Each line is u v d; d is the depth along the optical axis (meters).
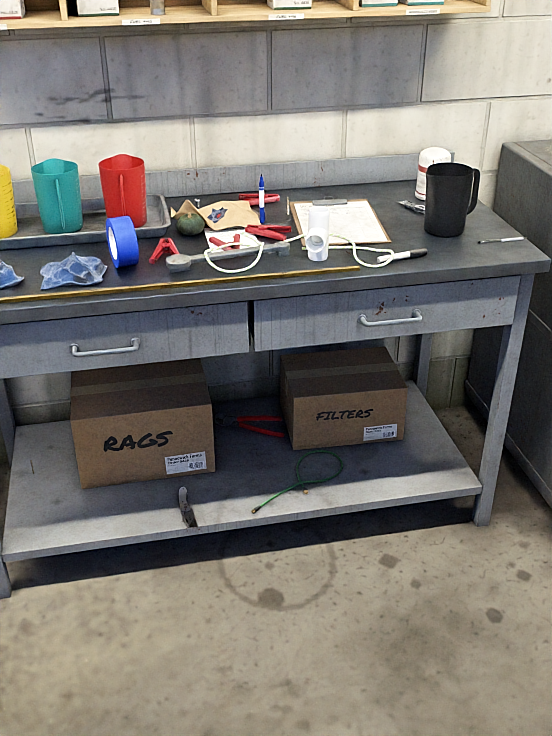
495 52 2.348
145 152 2.294
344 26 2.228
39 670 2.028
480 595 2.232
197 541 2.416
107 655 2.066
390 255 1.957
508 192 2.471
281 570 2.315
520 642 2.096
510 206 2.467
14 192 2.260
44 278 1.867
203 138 2.307
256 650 2.077
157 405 2.309
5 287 1.848
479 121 2.448
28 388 2.612
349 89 2.318
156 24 2.125
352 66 2.285
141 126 2.254
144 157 2.301
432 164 2.083
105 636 2.117
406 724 1.896
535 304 2.382
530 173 2.327
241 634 2.121
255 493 2.361
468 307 2.017
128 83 2.188
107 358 1.886
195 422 2.336
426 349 2.784
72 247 2.048
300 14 1.993
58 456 2.514
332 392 2.454
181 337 1.897
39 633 2.126
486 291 2.003
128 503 2.325
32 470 2.435
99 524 2.251
